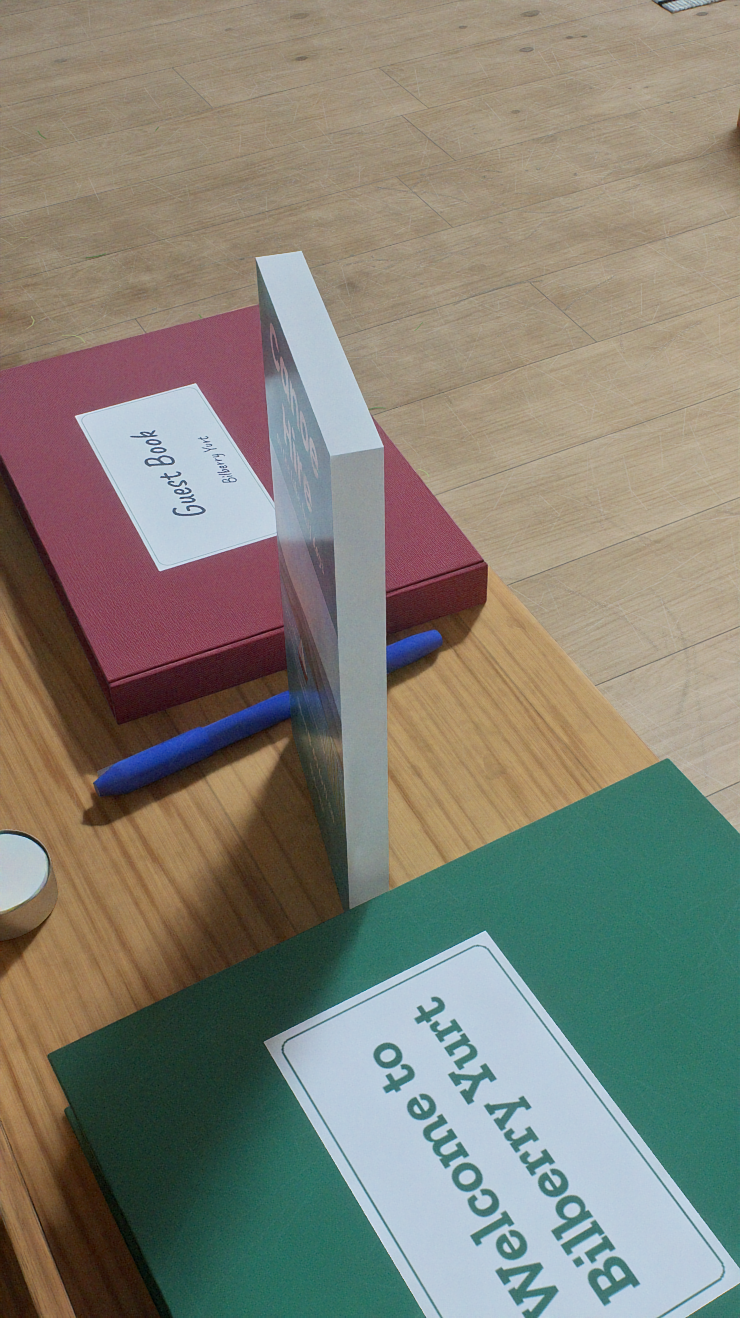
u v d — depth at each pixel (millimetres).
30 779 590
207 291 2317
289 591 527
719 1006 474
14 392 732
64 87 2813
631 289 2306
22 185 2556
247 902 548
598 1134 444
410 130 2677
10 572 674
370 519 407
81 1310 446
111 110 2745
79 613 623
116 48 2929
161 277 2347
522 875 510
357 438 394
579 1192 432
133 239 2428
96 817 576
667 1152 440
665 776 540
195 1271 418
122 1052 465
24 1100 494
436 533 655
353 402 405
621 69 2837
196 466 690
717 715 1692
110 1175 438
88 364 748
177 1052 465
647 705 1704
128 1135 446
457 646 638
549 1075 458
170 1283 415
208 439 704
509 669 628
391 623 638
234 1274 417
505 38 2938
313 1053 464
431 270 2351
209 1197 433
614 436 2051
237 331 766
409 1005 475
